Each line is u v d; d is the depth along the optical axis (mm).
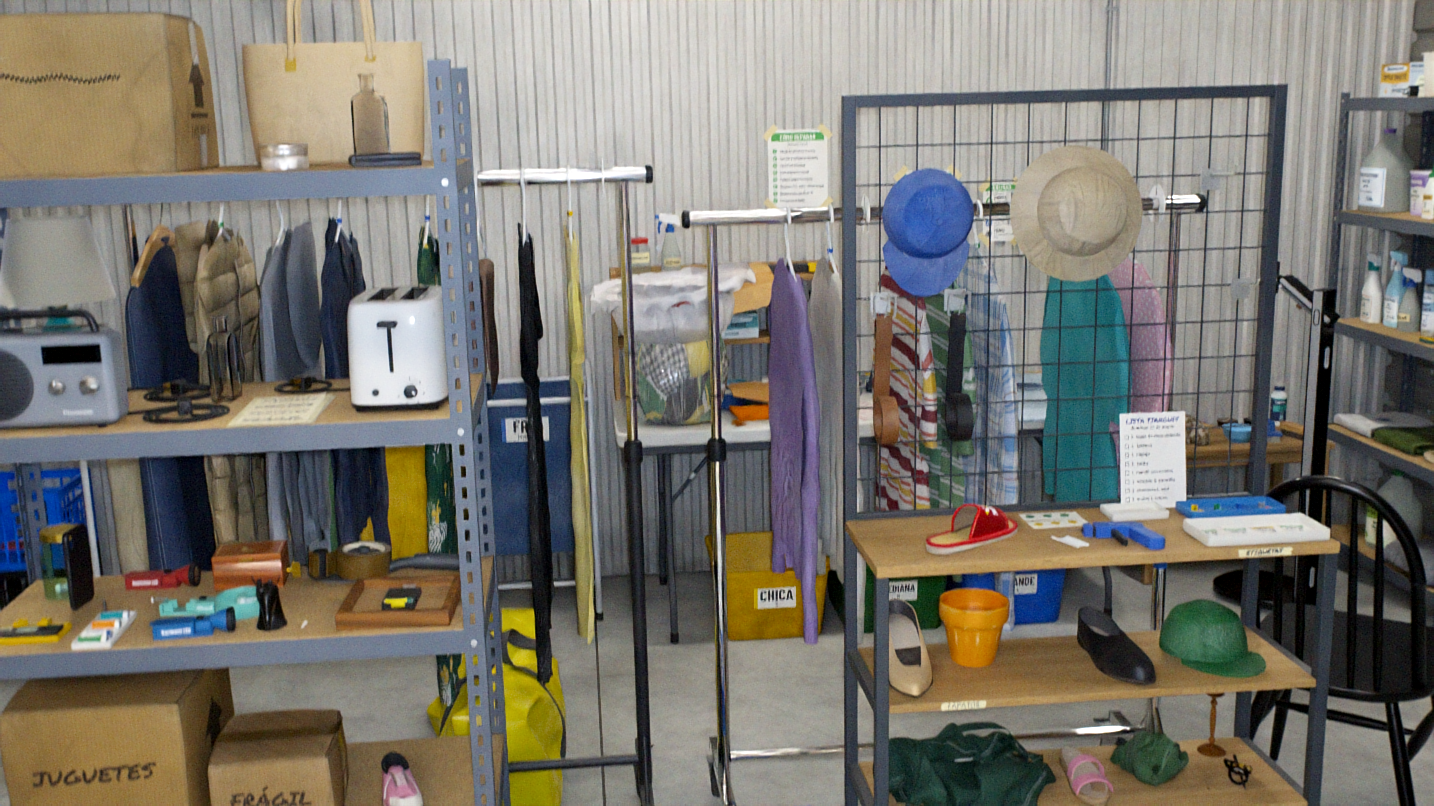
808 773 3736
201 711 2576
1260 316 2900
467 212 5013
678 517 5330
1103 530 2734
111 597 2668
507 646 3885
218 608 2536
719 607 3260
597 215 5068
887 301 2814
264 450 2358
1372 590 4994
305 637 2435
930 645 2959
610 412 5209
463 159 2632
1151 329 3025
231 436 2348
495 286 5075
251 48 2507
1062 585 4737
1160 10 5091
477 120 4962
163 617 2552
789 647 4610
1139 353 3083
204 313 2812
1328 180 5279
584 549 3030
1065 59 5096
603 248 5083
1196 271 5310
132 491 4703
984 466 3131
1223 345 5388
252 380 3181
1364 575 5151
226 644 2421
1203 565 5307
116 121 2285
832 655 4533
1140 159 5210
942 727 3990
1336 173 5084
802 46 5006
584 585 3046
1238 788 2851
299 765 2519
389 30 4874
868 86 5059
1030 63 5087
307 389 2657
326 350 2834
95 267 2535
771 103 5032
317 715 2698
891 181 5142
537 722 3537
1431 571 4643
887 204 2682
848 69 5033
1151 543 2655
